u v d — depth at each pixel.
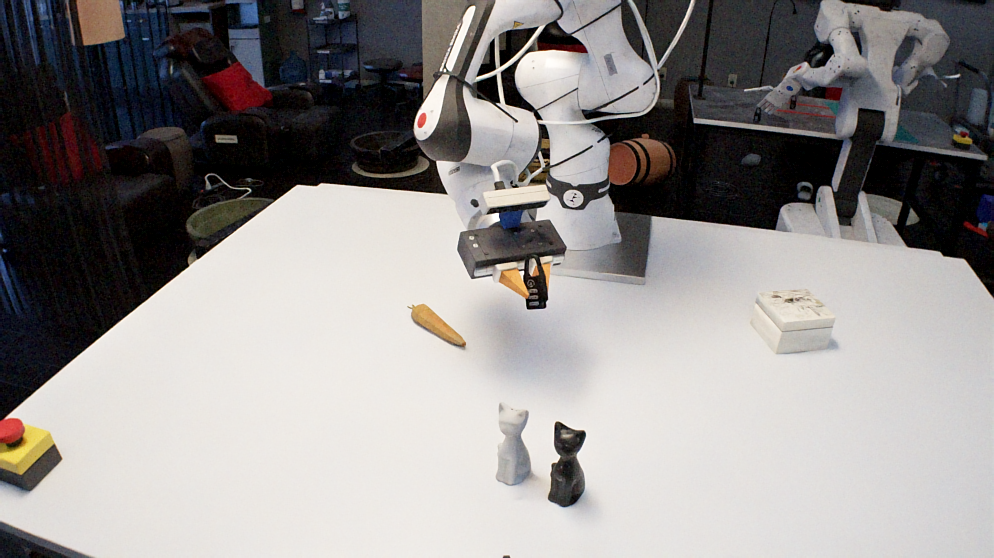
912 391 0.984
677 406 0.959
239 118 4.020
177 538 0.719
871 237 2.665
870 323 1.160
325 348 1.067
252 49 5.904
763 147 5.005
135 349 1.043
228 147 4.090
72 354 2.489
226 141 4.079
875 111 2.587
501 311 1.177
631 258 1.326
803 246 1.434
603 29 1.135
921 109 5.426
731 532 0.753
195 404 0.932
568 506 0.792
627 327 1.140
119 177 3.419
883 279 1.309
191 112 4.197
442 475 0.833
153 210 3.283
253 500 0.780
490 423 0.922
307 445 0.871
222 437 0.875
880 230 2.814
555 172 1.310
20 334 2.591
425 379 1.005
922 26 2.396
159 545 0.707
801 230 2.782
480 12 0.892
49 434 0.786
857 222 2.825
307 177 4.214
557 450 0.757
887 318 1.176
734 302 1.219
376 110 5.618
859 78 2.380
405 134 4.324
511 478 0.816
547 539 0.747
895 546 0.721
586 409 0.952
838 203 2.858
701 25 5.485
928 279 1.314
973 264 3.366
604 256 1.331
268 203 3.413
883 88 2.523
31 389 2.279
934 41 2.407
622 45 1.163
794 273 1.323
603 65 1.162
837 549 0.723
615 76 1.171
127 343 1.057
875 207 4.015
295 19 6.105
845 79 2.430
